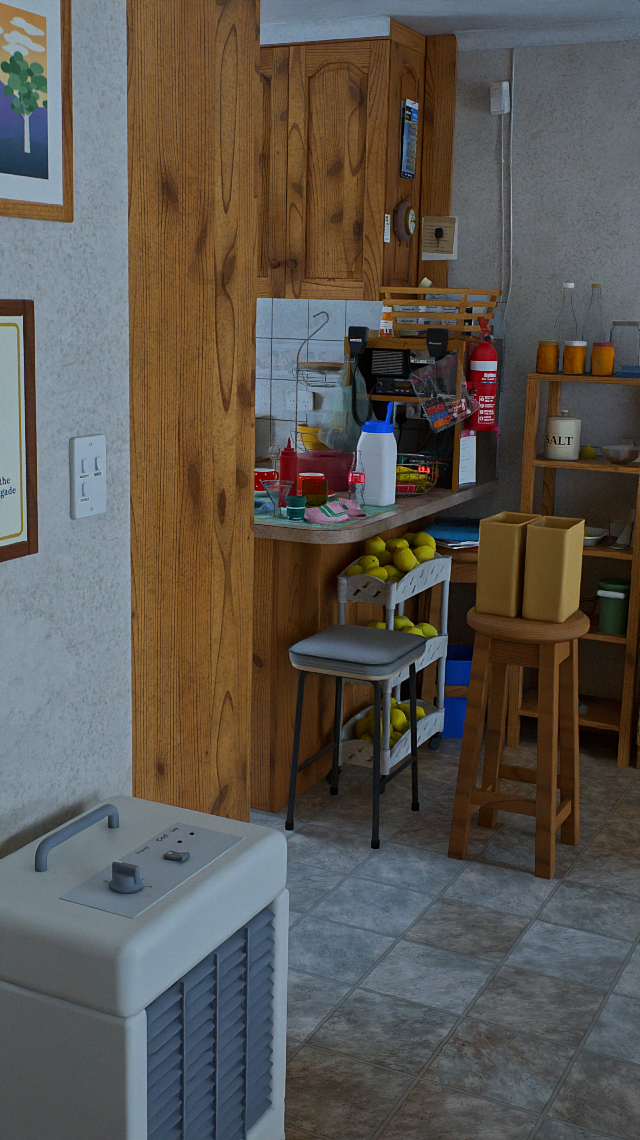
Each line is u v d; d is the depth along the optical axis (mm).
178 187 2208
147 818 1837
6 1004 1570
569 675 3562
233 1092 1754
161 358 2221
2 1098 1602
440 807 3933
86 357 1827
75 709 1899
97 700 1947
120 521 1948
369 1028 2734
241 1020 1767
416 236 4597
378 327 4753
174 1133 1628
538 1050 2668
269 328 4953
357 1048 2660
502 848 3649
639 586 4179
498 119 4427
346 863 3529
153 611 2289
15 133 1620
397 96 4341
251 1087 1827
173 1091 1610
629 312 4346
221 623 2512
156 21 2097
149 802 1894
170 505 2300
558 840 3712
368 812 3882
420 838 3704
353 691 4290
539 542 3359
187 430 2322
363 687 4361
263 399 5019
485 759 3739
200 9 2207
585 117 4298
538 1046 2683
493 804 3515
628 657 4237
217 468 2432
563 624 3377
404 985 2909
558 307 4450
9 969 1557
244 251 2430
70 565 1849
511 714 4457
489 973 2969
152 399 2211
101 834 1779
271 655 3766
